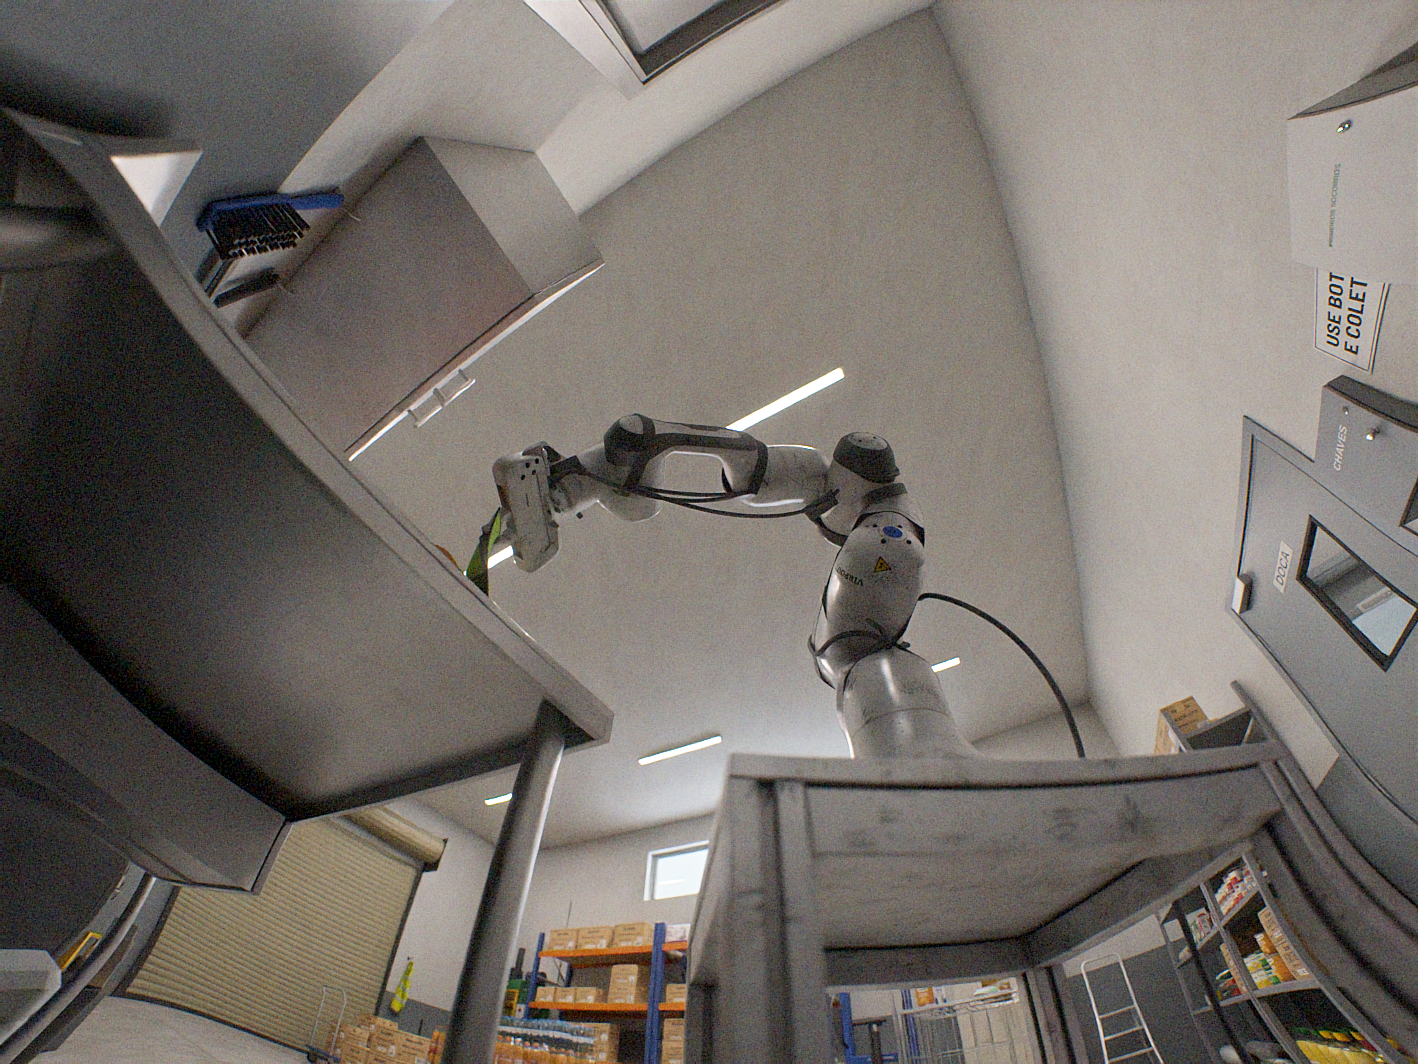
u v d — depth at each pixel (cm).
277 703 59.0
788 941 19.4
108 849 92.7
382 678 53.9
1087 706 540.9
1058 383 313.1
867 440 83.5
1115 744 491.7
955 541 414.9
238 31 25.9
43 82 20.4
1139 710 388.3
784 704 551.5
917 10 208.7
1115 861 24.9
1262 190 102.1
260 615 48.8
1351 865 19.4
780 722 572.1
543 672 49.5
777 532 415.2
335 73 40.6
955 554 422.9
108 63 21.5
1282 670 175.3
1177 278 161.5
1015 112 204.0
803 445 368.5
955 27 202.3
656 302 312.5
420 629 48.6
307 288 83.5
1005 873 24.8
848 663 55.9
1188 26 93.9
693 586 452.7
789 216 280.5
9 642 44.9
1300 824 22.0
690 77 136.3
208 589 47.0
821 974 18.3
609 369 339.2
